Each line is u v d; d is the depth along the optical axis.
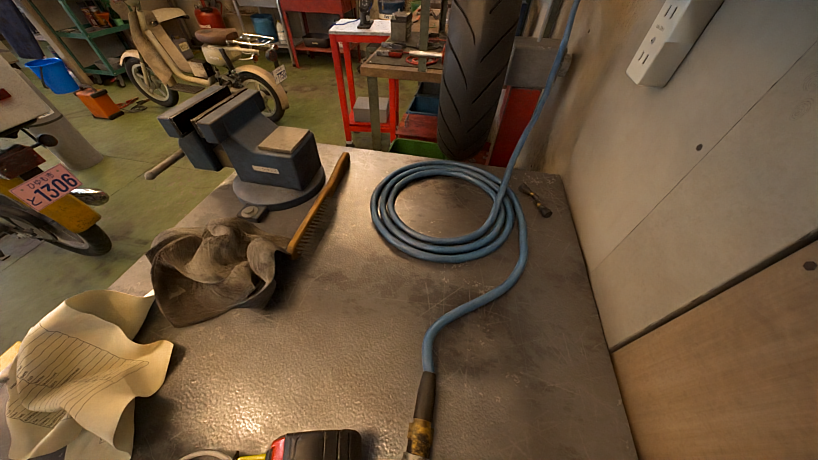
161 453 0.249
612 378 0.294
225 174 1.927
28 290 1.300
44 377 0.249
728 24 0.241
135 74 2.377
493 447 0.254
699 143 0.249
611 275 0.335
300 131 0.451
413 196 0.492
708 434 0.200
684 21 0.263
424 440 0.237
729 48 0.236
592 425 0.266
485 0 0.400
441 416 0.270
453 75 0.459
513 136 0.694
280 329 0.327
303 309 0.344
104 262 1.413
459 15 0.422
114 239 1.517
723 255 0.208
